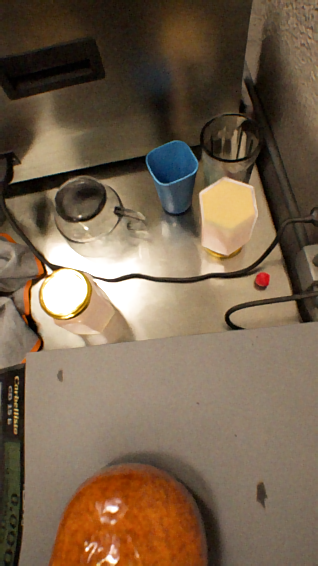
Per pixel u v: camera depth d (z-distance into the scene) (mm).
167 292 508
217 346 264
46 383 269
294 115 614
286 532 219
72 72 408
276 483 229
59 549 188
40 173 568
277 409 245
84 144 523
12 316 480
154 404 255
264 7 656
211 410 250
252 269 493
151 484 200
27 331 484
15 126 466
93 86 428
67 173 597
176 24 367
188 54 405
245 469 234
